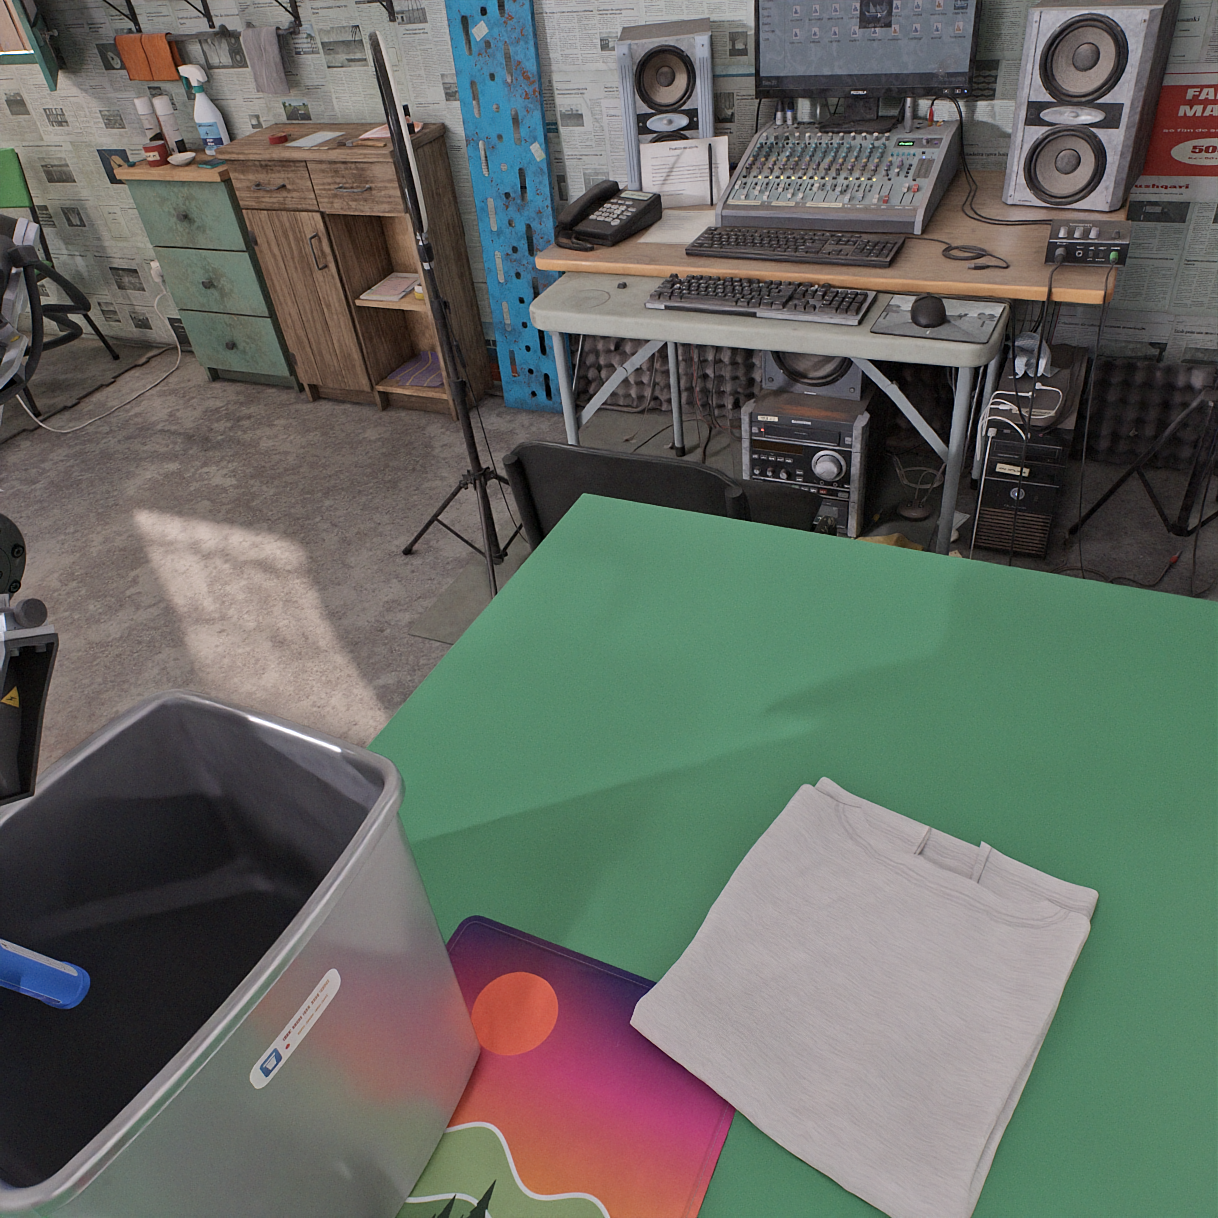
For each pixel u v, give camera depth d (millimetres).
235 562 2775
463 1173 676
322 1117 551
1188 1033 699
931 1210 616
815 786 896
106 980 659
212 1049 448
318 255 3072
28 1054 614
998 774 894
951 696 974
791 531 1216
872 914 787
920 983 736
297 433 3346
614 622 1118
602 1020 750
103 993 659
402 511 2889
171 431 3462
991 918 774
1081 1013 718
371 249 3193
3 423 3665
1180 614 1029
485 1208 657
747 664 1041
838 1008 731
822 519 1879
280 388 3641
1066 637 1021
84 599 2714
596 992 768
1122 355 2530
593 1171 668
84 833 623
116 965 664
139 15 3118
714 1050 703
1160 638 1005
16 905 592
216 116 3172
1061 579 1092
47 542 2970
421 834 912
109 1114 678
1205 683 951
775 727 967
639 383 3179
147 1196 453
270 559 2768
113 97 3362
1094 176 2038
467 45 2738
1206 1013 708
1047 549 2362
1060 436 2177
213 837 706
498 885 859
